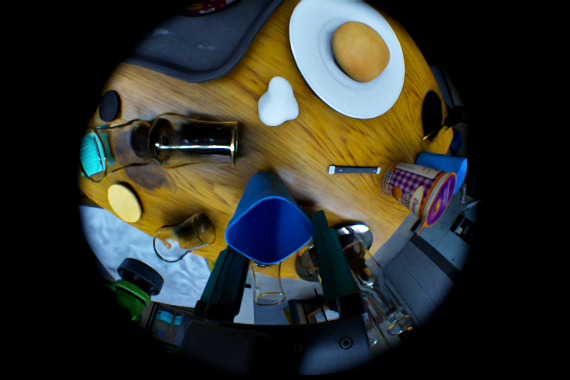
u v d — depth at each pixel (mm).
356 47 103
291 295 2221
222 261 95
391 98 153
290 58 132
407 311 1580
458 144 1215
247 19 101
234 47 114
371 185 230
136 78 103
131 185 154
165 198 173
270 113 130
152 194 167
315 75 133
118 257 280
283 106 127
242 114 151
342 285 55
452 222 1439
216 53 114
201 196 183
